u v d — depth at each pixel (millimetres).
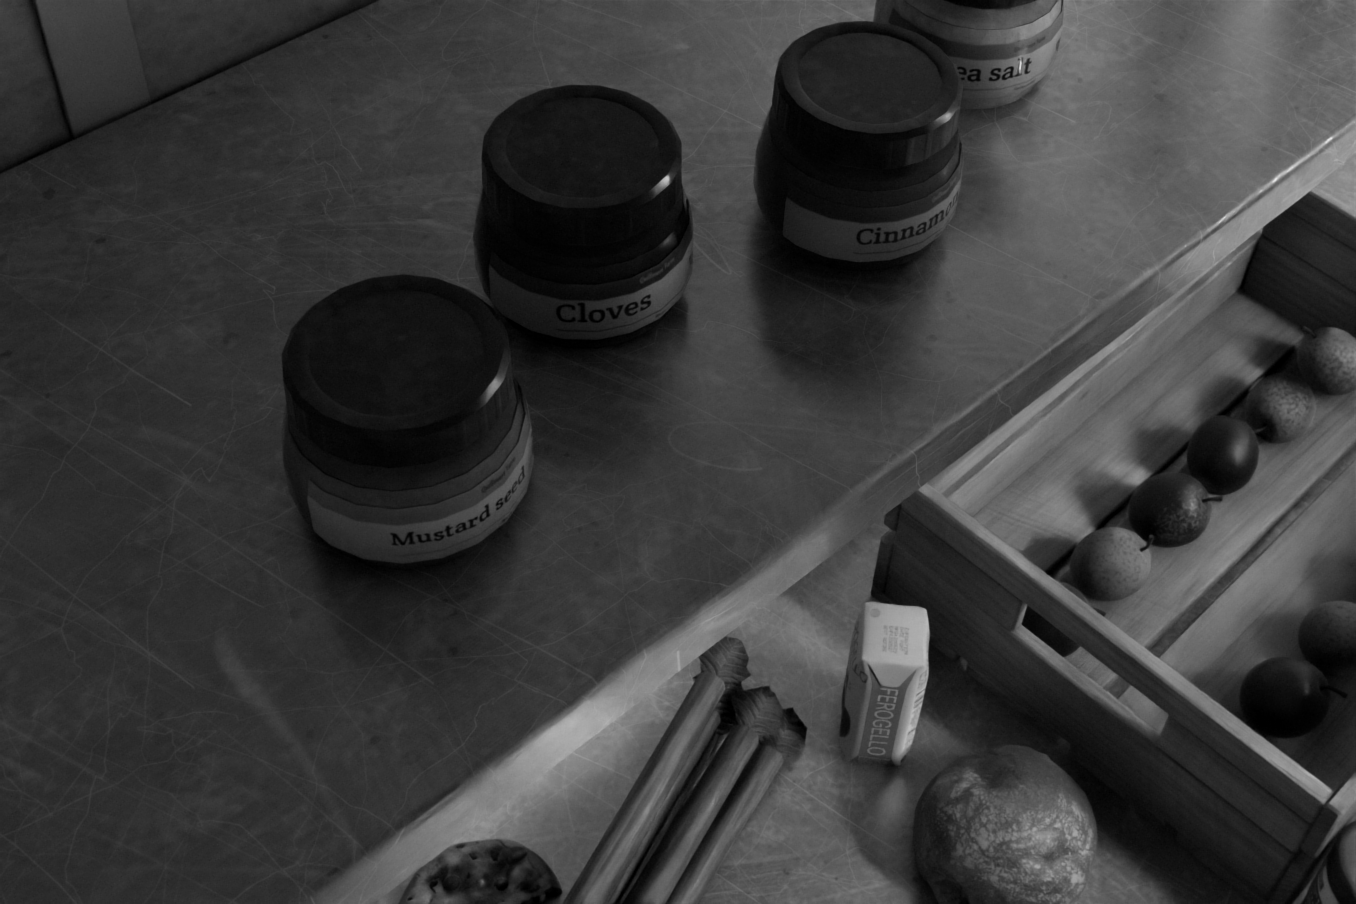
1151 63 638
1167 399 1227
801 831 1002
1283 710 1023
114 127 577
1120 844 1011
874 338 539
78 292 528
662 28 632
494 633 460
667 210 503
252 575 466
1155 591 1118
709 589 473
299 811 423
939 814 963
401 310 457
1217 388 1237
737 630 1088
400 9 628
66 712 436
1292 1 669
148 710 438
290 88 596
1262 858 963
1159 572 1128
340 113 590
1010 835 944
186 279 535
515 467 463
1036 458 1174
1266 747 920
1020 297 555
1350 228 1204
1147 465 1186
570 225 488
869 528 1147
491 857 969
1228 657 1088
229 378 510
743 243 562
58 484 481
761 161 548
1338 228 1212
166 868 411
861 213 531
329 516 451
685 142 592
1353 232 1204
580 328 512
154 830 417
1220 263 1249
